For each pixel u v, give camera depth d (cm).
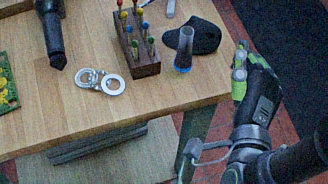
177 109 69.9
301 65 168.8
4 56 73.0
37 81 70.6
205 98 68.9
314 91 163.9
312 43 173.2
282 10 180.5
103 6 76.6
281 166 41.5
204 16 75.2
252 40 173.9
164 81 69.9
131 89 69.5
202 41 68.8
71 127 67.2
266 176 43.6
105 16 75.6
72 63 71.8
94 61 71.8
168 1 75.2
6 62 71.8
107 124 67.6
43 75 71.0
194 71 70.6
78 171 130.6
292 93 163.5
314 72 167.5
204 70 70.6
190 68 67.7
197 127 91.4
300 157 38.5
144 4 75.5
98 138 123.5
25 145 66.3
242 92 52.2
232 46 72.5
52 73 71.1
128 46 67.9
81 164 131.4
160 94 69.0
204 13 75.5
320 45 172.8
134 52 64.7
